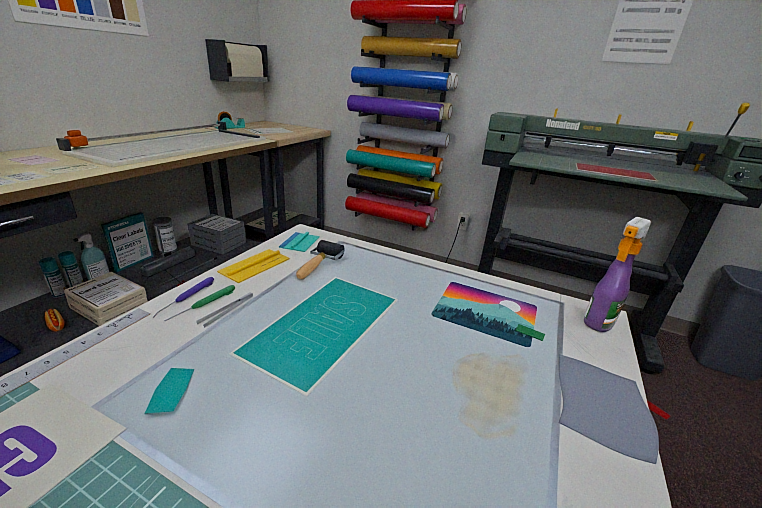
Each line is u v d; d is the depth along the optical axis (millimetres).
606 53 1893
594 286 2357
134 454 435
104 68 1894
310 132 2616
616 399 559
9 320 1663
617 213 2146
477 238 2585
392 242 2912
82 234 1890
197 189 2584
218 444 454
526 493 424
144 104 2117
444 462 452
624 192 2091
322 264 883
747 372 1893
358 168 2457
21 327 1627
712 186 1457
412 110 2158
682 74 1799
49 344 1545
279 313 699
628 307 2311
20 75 1614
